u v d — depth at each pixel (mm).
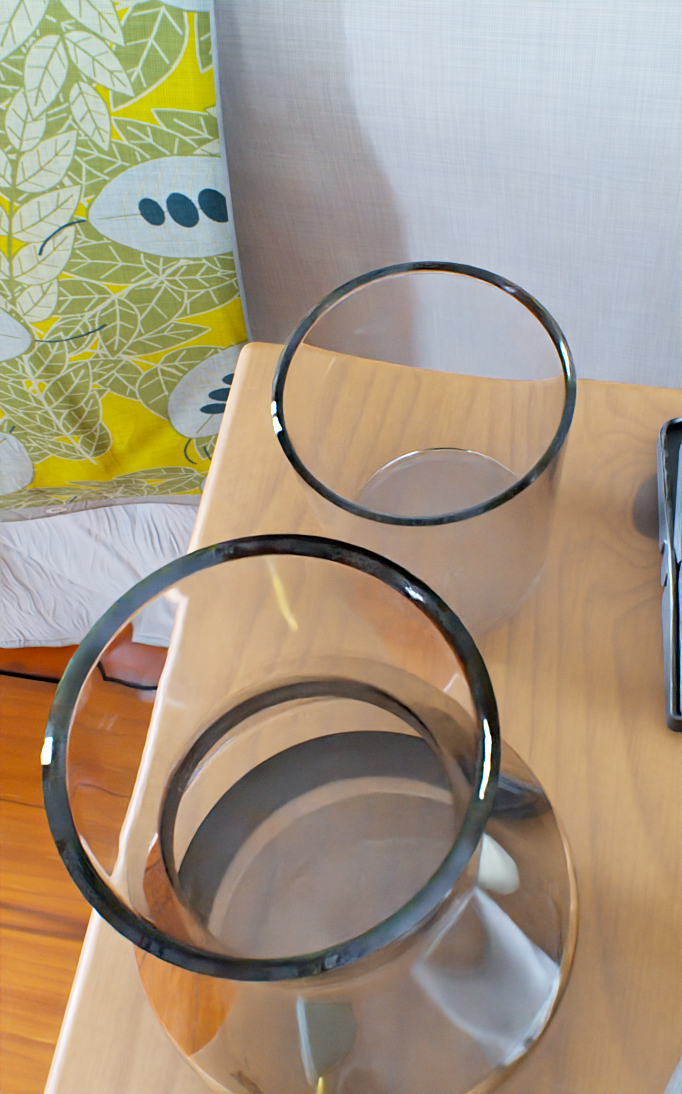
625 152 532
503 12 503
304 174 588
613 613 410
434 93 530
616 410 435
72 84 508
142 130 520
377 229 614
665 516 404
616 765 392
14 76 507
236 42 533
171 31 496
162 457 689
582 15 498
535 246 598
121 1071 376
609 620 409
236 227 634
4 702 1098
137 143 523
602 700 400
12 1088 984
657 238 570
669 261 582
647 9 493
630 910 377
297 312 688
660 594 410
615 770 392
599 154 535
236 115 562
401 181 579
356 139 560
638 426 432
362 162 572
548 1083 362
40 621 1056
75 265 566
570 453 431
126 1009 382
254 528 434
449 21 509
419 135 550
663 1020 365
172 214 547
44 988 1008
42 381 622
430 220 600
